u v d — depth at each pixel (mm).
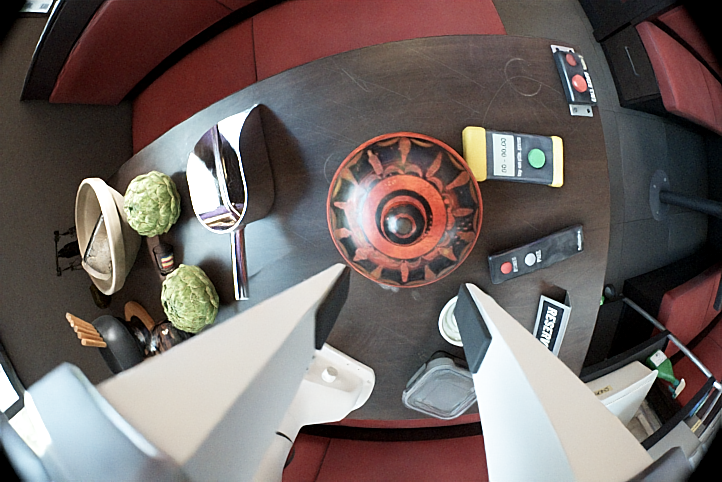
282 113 342
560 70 226
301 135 346
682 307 409
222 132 368
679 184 584
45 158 355
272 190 360
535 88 255
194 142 385
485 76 270
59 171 433
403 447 713
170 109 680
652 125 587
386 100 310
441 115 300
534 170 269
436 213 229
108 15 205
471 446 634
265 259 412
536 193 297
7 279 200
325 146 344
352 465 665
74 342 449
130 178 448
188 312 373
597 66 631
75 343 452
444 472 562
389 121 317
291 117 341
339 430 896
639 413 447
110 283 431
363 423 860
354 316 404
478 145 277
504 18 710
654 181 672
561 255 288
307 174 359
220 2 403
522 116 273
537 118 267
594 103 217
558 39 661
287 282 414
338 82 314
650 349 440
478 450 606
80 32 185
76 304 497
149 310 550
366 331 407
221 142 373
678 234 658
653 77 320
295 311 51
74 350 439
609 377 488
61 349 382
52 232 419
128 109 728
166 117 692
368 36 513
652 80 337
